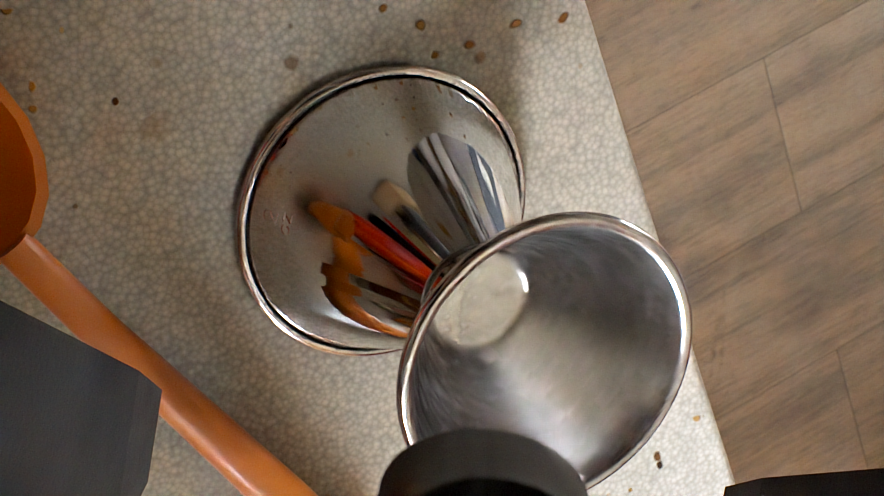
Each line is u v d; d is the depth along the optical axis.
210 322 0.314
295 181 0.298
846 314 1.662
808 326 1.646
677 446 0.379
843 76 1.540
